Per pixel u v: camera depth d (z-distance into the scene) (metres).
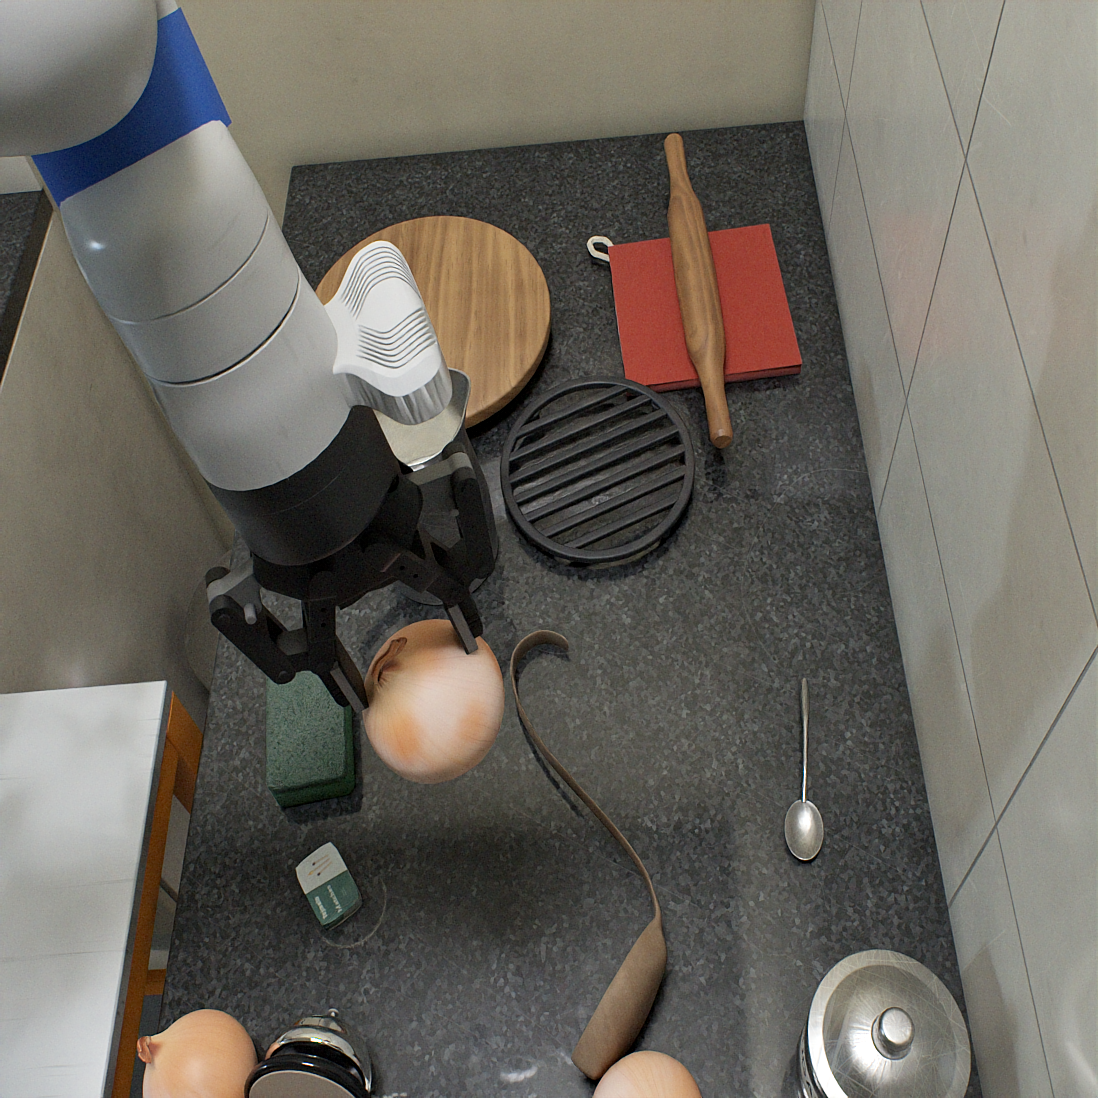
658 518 0.995
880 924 0.807
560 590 0.968
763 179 1.195
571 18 1.147
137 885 0.849
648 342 1.078
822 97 1.124
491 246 1.130
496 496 1.023
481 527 0.527
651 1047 0.780
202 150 0.380
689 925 0.819
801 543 0.969
